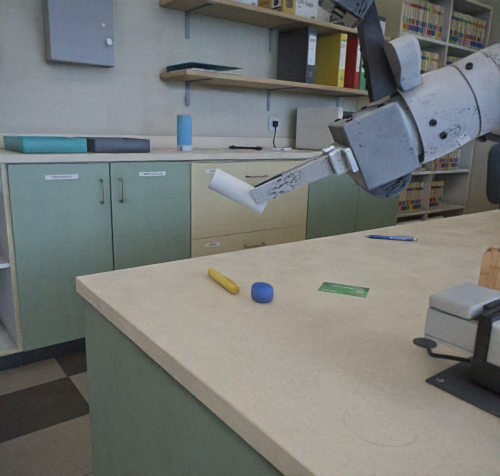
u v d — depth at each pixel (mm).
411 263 1046
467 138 414
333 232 2978
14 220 1825
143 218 2158
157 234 2218
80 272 2028
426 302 805
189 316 713
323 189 2843
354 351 616
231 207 2450
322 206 2868
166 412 633
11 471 1411
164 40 2530
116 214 2074
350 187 2989
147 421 691
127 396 746
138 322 685
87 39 2202
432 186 3843
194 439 576
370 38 405
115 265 2121
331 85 3022
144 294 800
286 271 957
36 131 2236
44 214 1889
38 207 1869
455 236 1342
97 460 925
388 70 412
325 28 2881
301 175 427
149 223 2181
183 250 2324
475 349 508
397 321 719
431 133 401
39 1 2134
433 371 570
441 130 400
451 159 3931
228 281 827
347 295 827
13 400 1772
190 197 2298
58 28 2117
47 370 1995
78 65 2291
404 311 761
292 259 1048
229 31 2760
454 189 4233
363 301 800
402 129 381
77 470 1424
